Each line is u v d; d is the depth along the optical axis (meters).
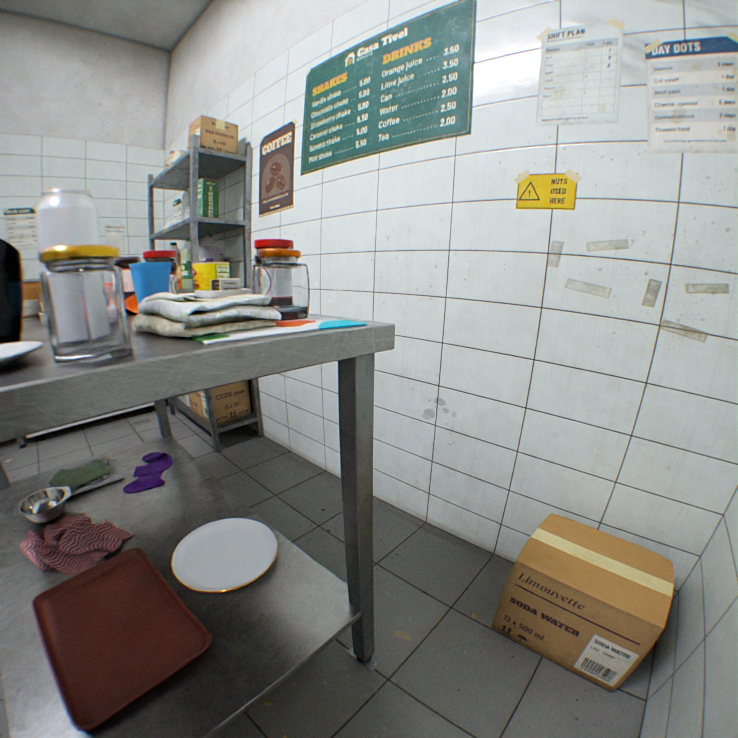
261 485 1.511
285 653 0.555
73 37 1.295
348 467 0.549
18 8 0.942
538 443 0.981
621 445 0.835
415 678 0.730
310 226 1.321
